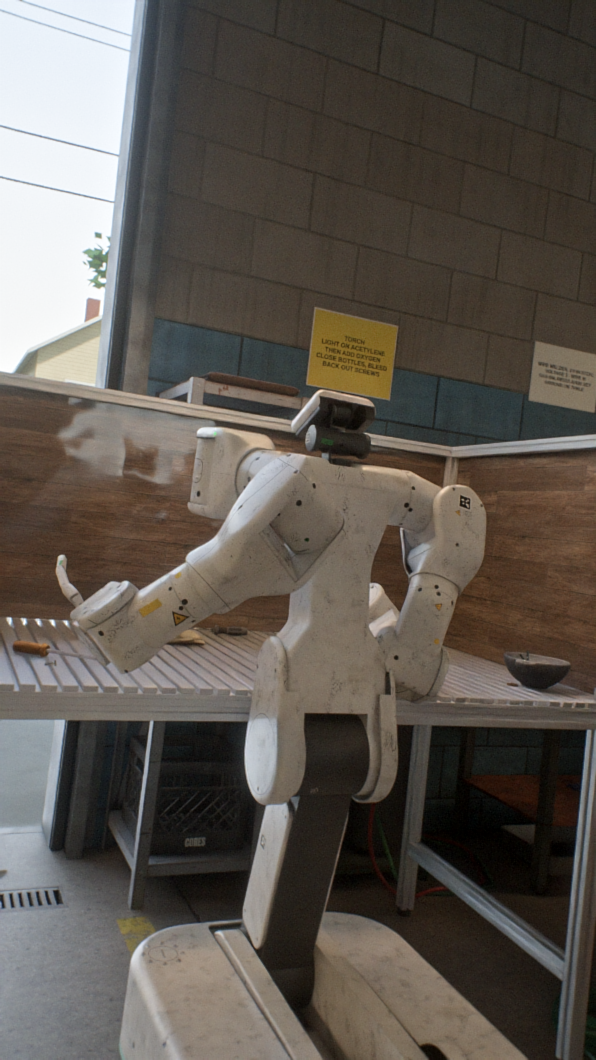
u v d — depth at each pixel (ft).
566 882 9.749
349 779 4.549
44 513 7.099
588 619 6.618
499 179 10.992
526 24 11.073
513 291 11.142
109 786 9.212
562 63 11.319
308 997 4.890
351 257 10.197
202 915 7.919
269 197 9.759
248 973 4.545
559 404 11.484
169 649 6.251
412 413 10.607
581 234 11.545
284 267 9.858
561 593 6.929
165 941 4.849
